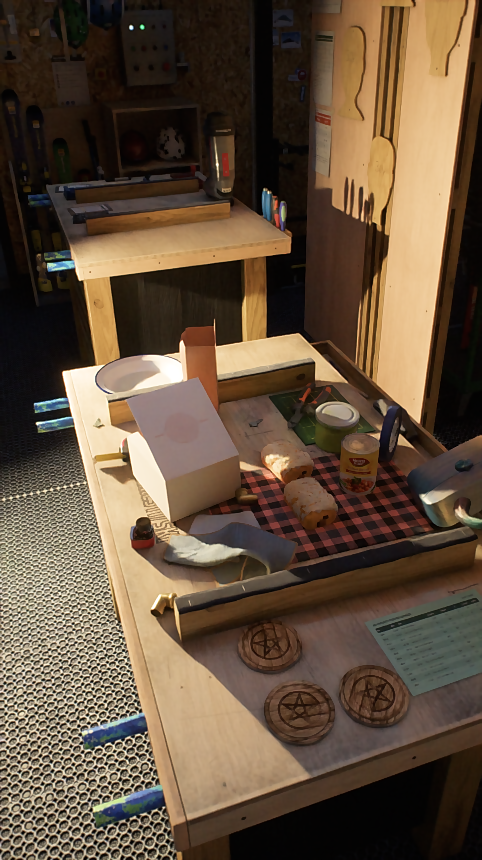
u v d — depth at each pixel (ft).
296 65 15.700
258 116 13.267
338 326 11.299
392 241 9.148
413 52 7.911
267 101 13.183
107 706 6.386
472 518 3.840
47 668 6.770
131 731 3.209
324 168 10.655
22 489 9.301
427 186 8.144
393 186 8.878
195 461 4.273
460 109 7.302
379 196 9.174
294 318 14.116
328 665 3.379
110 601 7.501
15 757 5.971
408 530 4.209
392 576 3.774
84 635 7.093
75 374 6.135
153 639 3.544
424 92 7.853
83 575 7.854
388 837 5.311
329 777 2.937
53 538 8.433
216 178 9.690
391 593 3.780
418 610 3.667
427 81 7.761
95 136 14.980
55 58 14.096
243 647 3.453
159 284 8.992
